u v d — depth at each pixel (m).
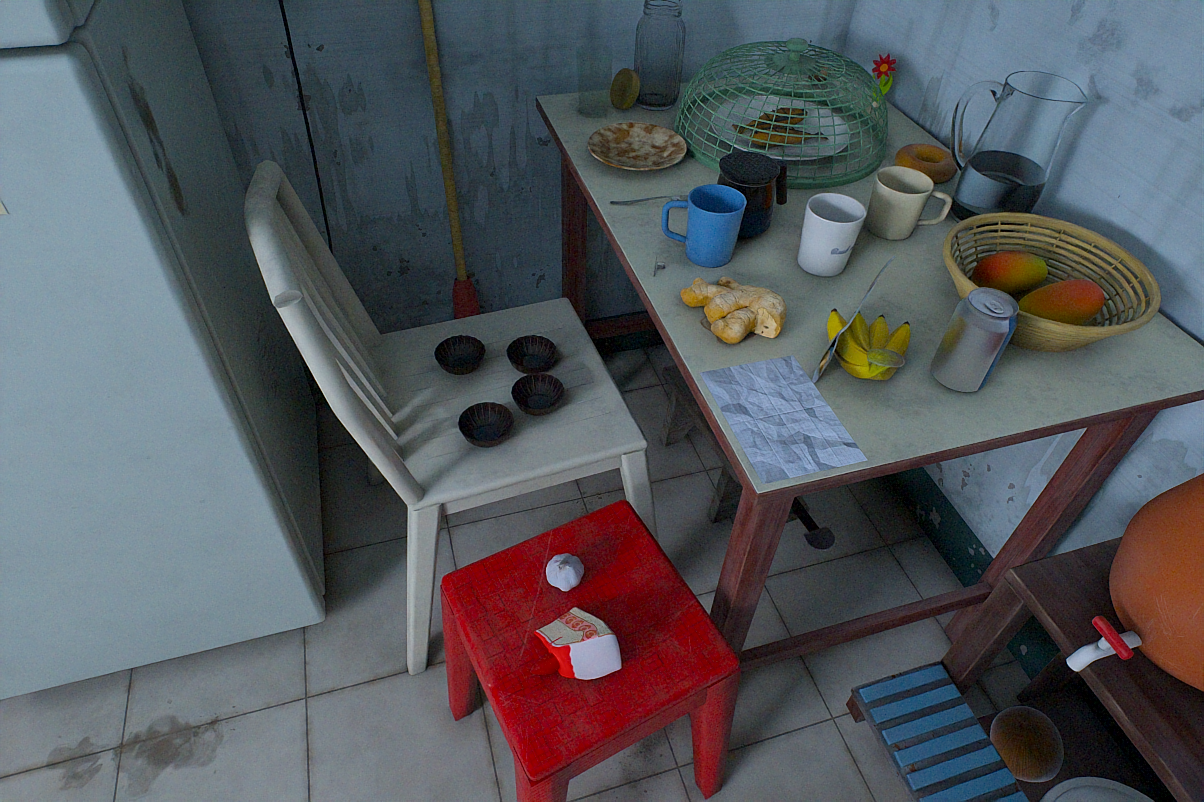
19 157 0.736
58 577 1.137
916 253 1.122
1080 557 0.966
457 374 1.330
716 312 0.966
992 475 1.436
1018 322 0.921
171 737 1.306
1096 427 1.075
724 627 1.090
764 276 1.066
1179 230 1.012
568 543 1.083
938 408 0.891
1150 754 0.800
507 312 1.480
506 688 0.929
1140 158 1.045
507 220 1.677
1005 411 0.892
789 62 1.271
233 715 1.336
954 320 0.869
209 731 1.315
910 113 1.470
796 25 1.564
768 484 0.800
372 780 1.269
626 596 1.026
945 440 0.855
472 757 1.301
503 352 1.396
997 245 1.080
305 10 1.283
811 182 1.237
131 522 1.105
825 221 1.007
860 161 1.250
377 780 1.269
